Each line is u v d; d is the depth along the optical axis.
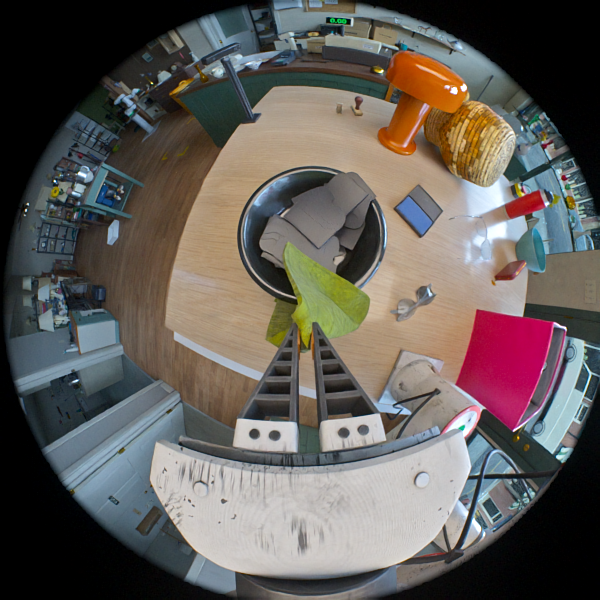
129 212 1.415
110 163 1.431
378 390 0.406
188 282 0.422
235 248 0.405
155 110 1.041
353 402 0.068
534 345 0.135
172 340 1.456
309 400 1.386
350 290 0.287
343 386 0.077
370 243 0.301
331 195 0.285
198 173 1.304
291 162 0.376
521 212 0.231
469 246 0.354
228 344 0.425
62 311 0.744
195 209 0.406
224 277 0.413
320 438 0.058
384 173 0.360
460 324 0.374
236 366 0.432
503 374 0.211
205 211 0.404
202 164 1.293
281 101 0.352
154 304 1.448
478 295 0.362
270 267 0.334
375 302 0.390
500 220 0.325
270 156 0.378
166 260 1.397
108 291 1.543
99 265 1.549
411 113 0.193
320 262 0.315
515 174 0.402
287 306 0.286
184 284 0.424
